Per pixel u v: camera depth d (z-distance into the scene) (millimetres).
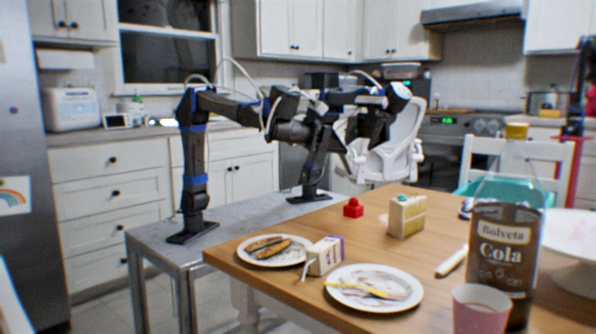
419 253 911
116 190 2015
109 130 2039
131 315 1977
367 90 1210
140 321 1339
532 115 2873
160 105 2791
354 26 3836
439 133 3103
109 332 1838
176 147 2264
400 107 1128
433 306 690
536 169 2706
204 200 1213
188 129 1132
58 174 1830
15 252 1579
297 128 954
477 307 580
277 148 2870
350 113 3457
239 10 3056
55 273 1701
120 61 2579
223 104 1029
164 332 1838
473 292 580
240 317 955
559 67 3006
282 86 946
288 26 3162
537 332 614
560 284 755
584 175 2521
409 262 864
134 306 1340
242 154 2635
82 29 2071
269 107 942
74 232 1927
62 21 1971
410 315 664
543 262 859
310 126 971
